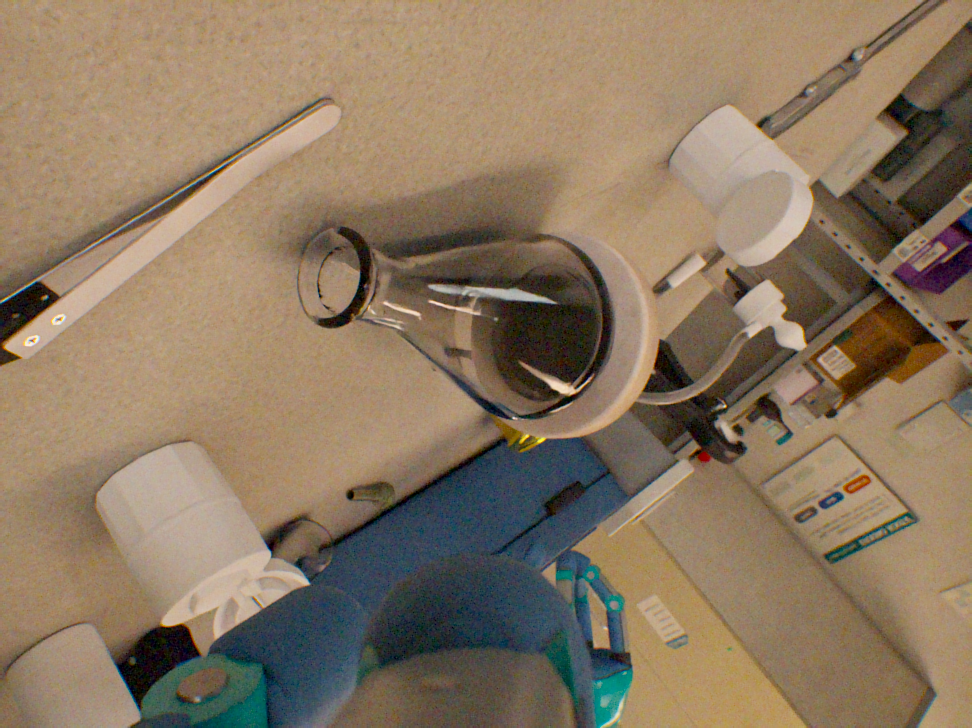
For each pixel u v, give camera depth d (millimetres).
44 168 172
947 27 591
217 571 293
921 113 2120
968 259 2284
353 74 210
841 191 2244
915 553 2850
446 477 729
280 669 93
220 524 304
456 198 304
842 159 2209
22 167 168
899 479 2789
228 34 174
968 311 2424
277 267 262
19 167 168
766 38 379
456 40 227
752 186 376
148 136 183
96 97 166
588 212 413
